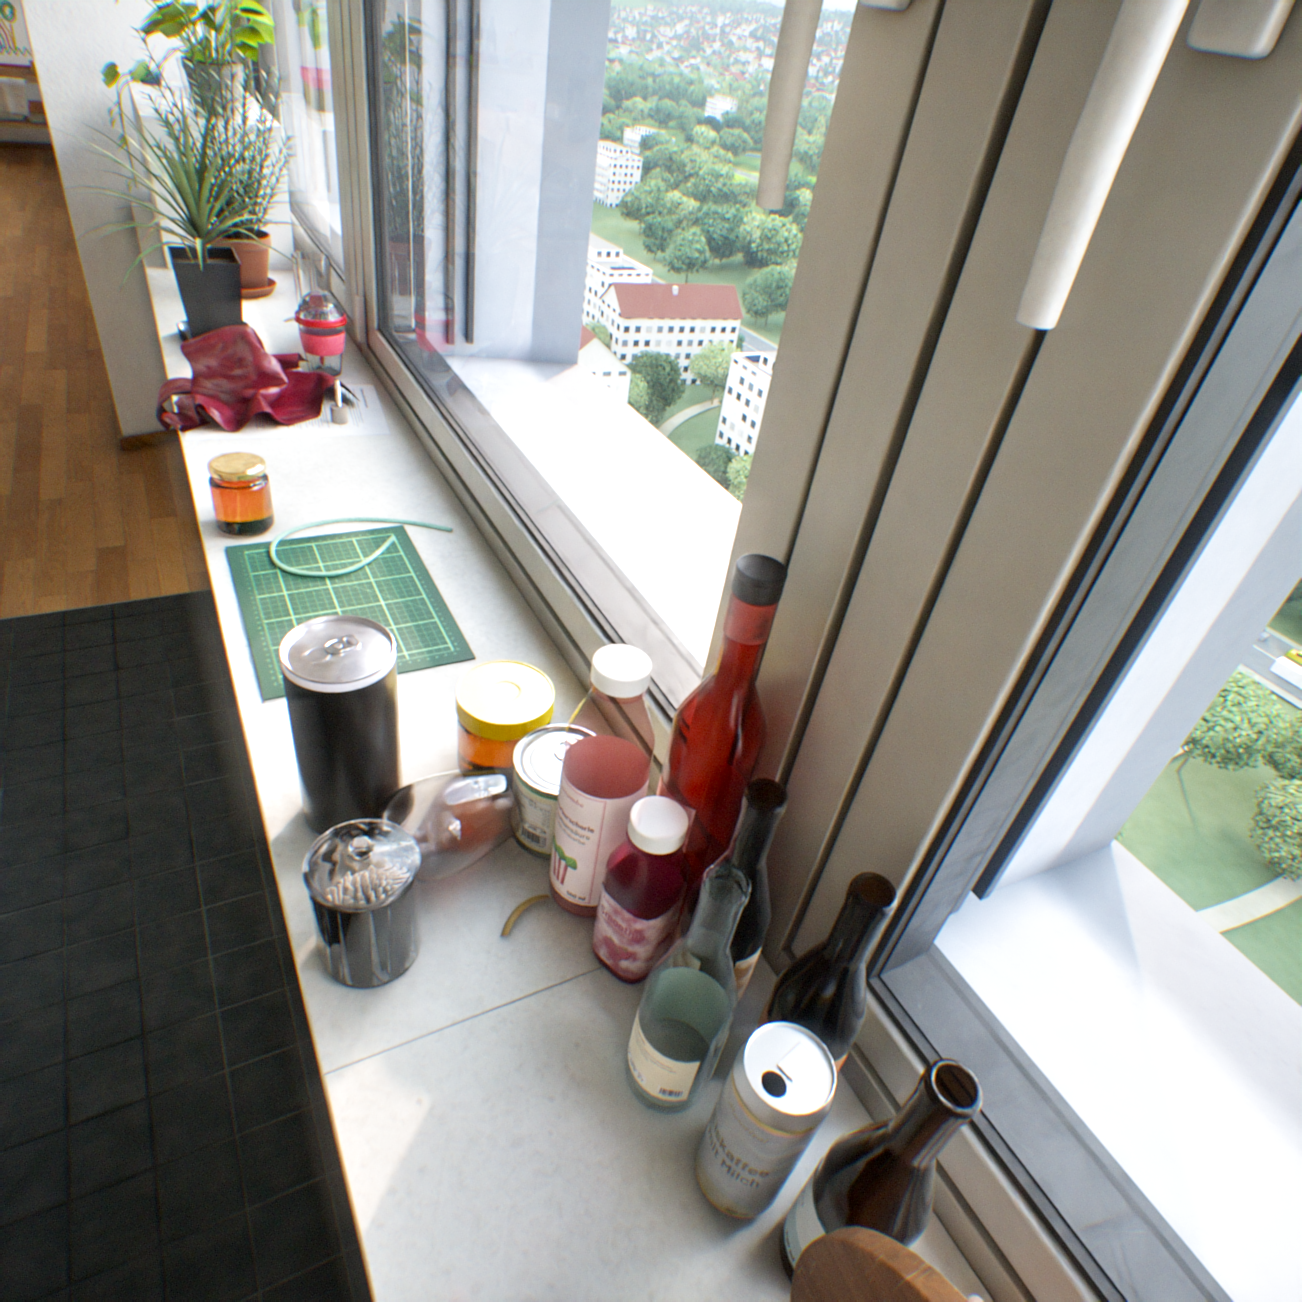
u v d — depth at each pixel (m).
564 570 0.946
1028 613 0.407
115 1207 1.054
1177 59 0.303
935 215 0.409
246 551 1.031
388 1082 0.568
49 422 2.639
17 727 1.648
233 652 0.887
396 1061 0.580
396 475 1.245
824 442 0.511
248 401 1.338
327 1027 0.591
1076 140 0.280
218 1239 1.044
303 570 1.017
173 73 2.167
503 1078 0.581
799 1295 0.429
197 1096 1.171
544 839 0.721
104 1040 1.212
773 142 0.417
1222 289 0.312
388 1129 0.545
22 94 4.854
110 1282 0.994
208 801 1.576
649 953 0.627
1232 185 0.296
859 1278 0.374
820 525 0.529
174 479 2.473
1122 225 0.332
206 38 1.650
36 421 2.632
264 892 1.442
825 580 0.535
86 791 1.552
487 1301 0.480
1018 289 0.377
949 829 0.491
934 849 0.505
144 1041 1.220
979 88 0.375
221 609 0.941
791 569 0.564
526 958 0.657
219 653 1.904
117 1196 1.064
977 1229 0.522
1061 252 0.298
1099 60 0.327
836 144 0.458
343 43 1.328
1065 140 0.345
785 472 0.551
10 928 1.323
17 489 2.313
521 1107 0.568
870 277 0.453
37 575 2.029
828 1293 0.401
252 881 1.455
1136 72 0.263
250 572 0.998
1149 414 0.341
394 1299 0.474
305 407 1.377
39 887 1.386
